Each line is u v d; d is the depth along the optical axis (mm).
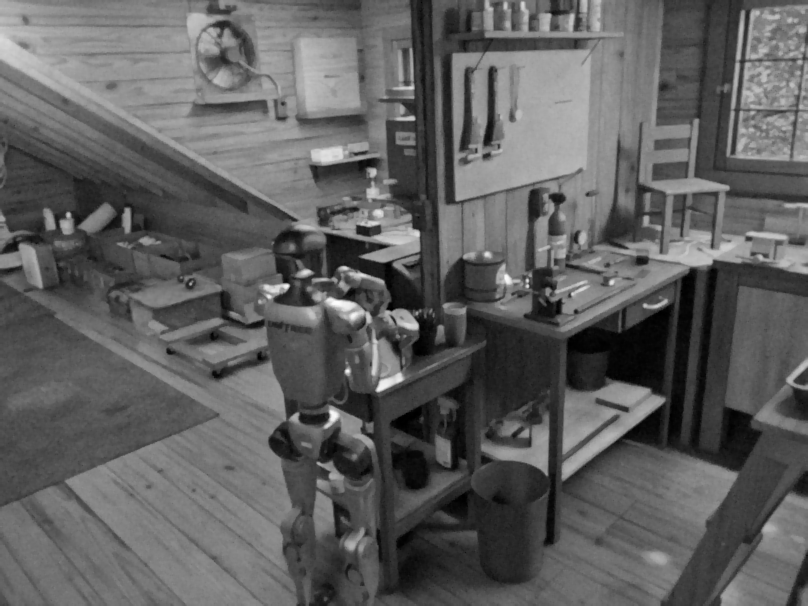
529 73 2602
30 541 2696
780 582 2310
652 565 2414
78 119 4270
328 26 4566
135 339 4758
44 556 2607
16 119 5259
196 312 5092
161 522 2774
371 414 2147
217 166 4198
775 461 1279
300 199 4684
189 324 4916
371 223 4182
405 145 2638
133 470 3155
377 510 2041
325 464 2640
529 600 2283
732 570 1653
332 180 4848
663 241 3031
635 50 3190
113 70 3651
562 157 2875
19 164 7307
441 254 2497
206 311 5261
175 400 3811
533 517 2264
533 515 2261
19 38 3314
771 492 1300
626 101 3224
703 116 3284
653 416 3417
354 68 4652
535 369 3121
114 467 3187
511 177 2651
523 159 2683
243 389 3920
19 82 3997
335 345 1830
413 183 2660
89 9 3508
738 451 3082
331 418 1946
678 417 3396
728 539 1389
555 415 2377
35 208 7504
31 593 2419
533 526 2281
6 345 4741
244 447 3306
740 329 2847
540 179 2793
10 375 4244
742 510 1351
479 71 2398
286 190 4588
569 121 2859
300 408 1923
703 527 2596
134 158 5027
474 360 2409
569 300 2529
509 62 2505
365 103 4922
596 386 3137
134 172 5516
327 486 2504
